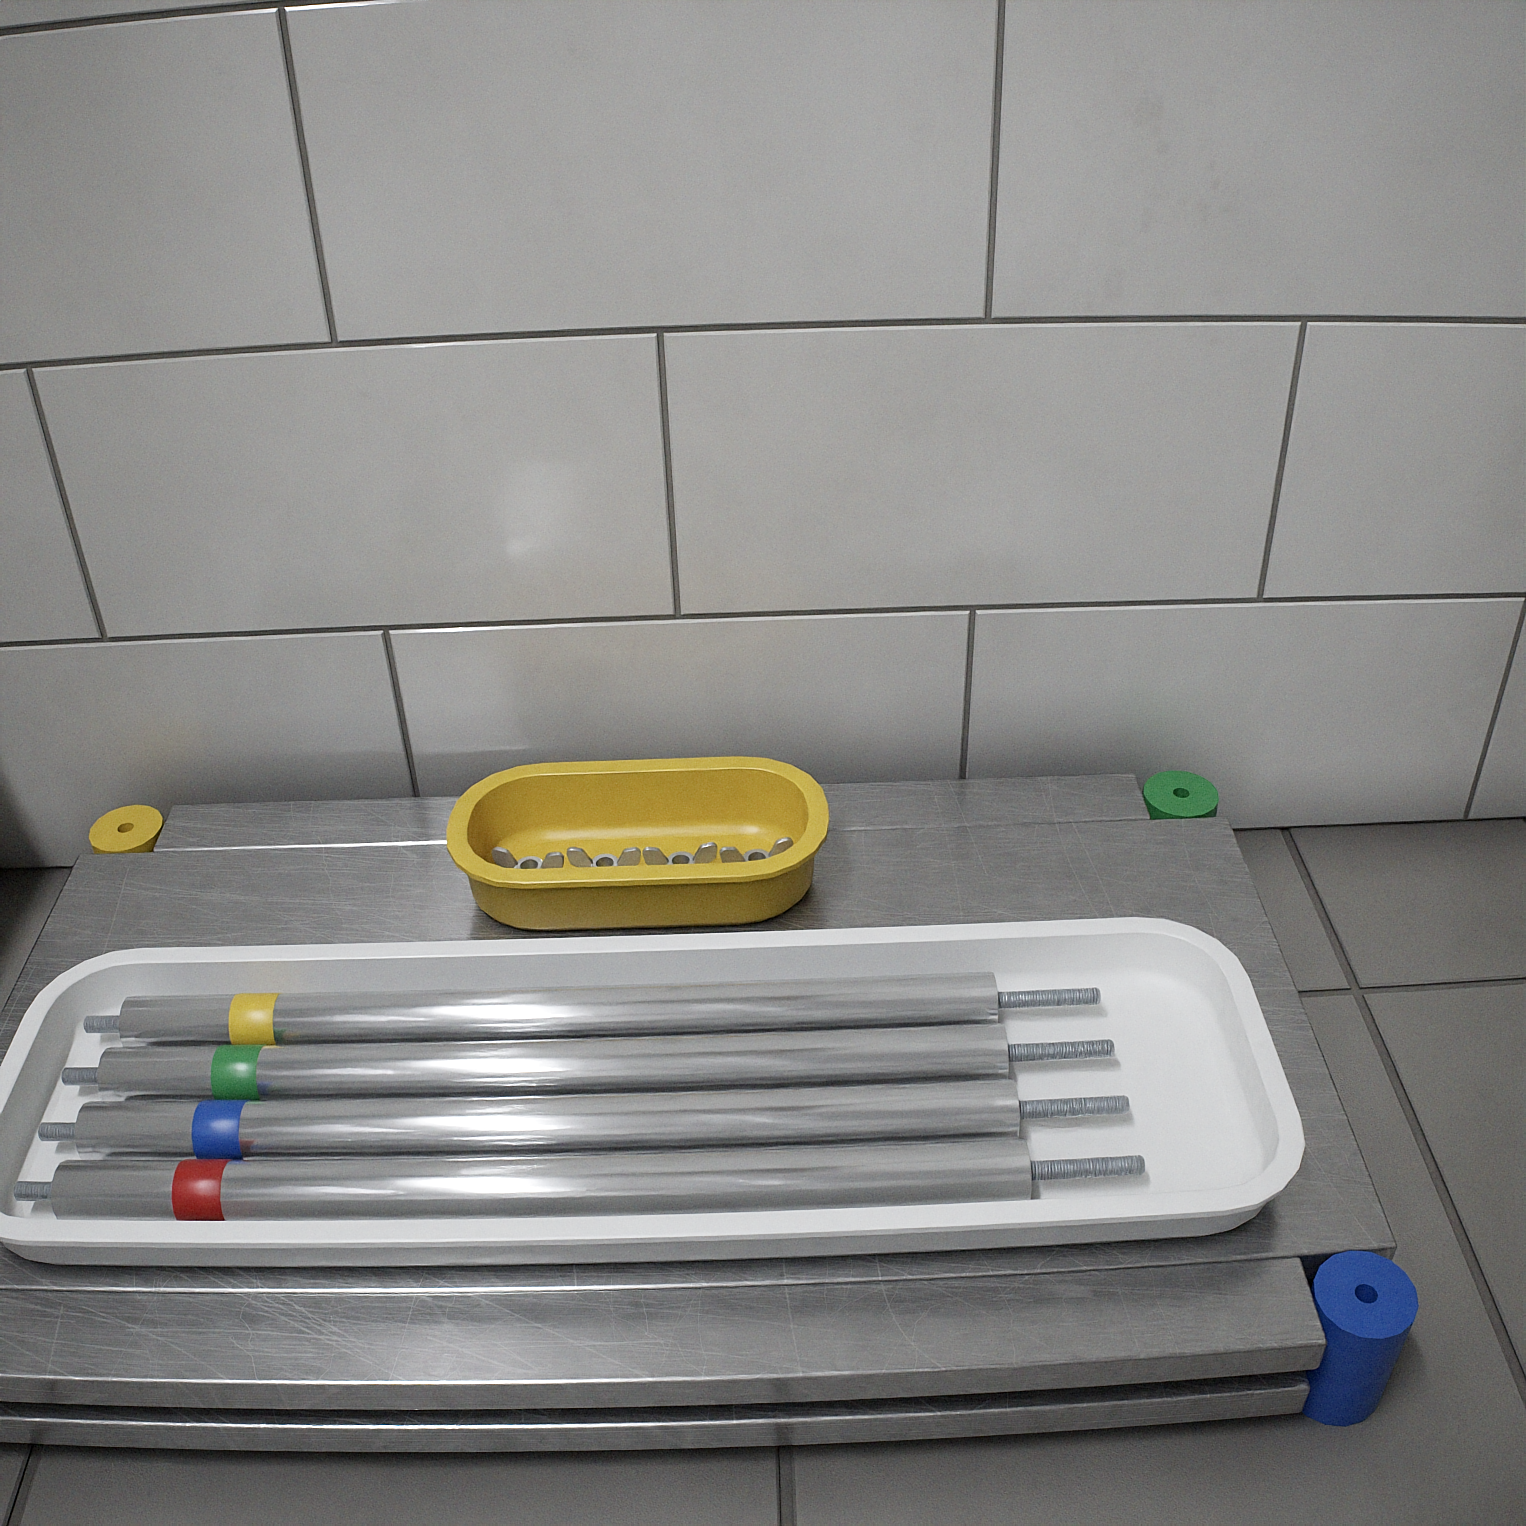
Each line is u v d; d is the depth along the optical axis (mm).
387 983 682
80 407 706
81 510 737
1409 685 820
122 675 793
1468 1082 716
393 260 673
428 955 675
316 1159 589
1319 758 847
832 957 681
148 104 628
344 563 760
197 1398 540
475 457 730
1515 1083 714
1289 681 817
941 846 776
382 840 788
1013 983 688
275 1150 600
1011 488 747
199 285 675
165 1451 575
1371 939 800
